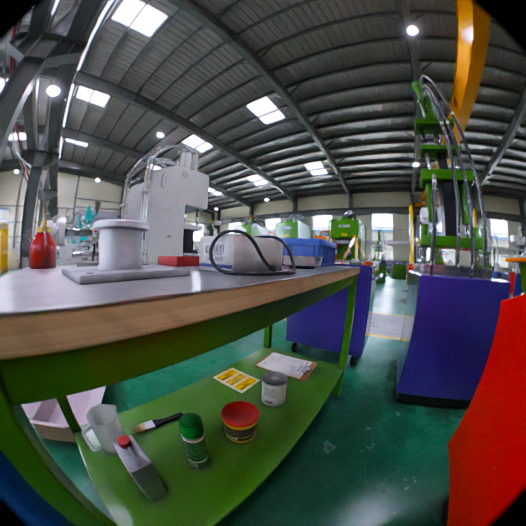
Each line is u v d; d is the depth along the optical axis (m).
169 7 2.188
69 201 11.676
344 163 11.417
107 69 4.049
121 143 9.834
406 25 1.671
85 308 0.115
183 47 4.010
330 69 4.805
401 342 1.279
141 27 2.668
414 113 5.352
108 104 6.147
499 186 6.738
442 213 1.033
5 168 6.019
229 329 0.270
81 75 3.560
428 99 0.872
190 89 6.296
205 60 4.773
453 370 0.709
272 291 0.318
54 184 6.627
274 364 1.135
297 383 0.936
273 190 17.656
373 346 1.784
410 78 3.874
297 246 0.891
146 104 6.403
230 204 22.695
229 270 0.415
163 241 2.003
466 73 1.380
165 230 2.010
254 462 0.459
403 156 8.890
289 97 6.431
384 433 0.694
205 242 0.466
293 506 0.390
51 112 2.254
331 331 1.511
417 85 0.894
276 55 4.553
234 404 0.635
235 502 0.304
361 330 1.368
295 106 6.855
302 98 6.654
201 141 10.532
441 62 2.401
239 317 0.286
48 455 0.072
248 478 0.393
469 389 0.619
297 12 2.626
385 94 5.190
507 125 2.709
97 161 11.520
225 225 23.785
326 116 7.539
